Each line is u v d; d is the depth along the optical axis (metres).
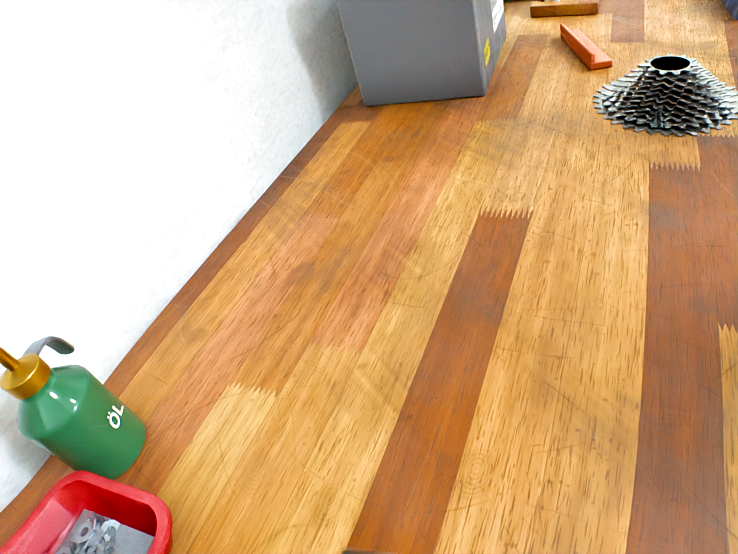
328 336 0.329
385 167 0.470
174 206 0.420
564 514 0.217
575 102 0.474
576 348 0.277
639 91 0.419
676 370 0.252
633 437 0.233
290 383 0.308
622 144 0.406
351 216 0.425
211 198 0.459
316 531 0.238
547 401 0.258
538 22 0.662
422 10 0.475
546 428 0.248
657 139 0.401
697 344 0.259
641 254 0.315
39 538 0.250
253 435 0.287
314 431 0.279
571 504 0.219
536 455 0.239
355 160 0.494
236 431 0.292
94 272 0.356
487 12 0.515
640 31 0.573
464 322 0.310
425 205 0.410
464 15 0.467
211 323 0.368
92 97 0.333
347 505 0.244
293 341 0.334
